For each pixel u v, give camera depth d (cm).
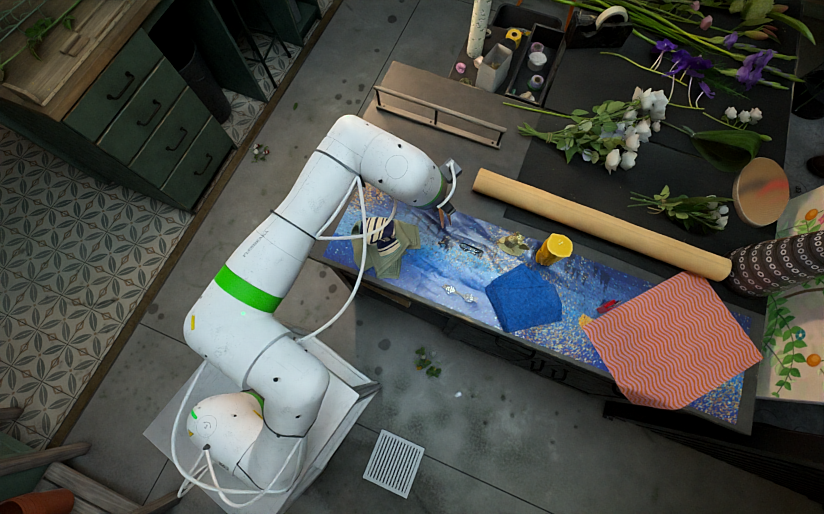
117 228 210.0
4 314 195.5
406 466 171.5
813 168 143.4
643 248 105.5
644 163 119.7
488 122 113.9
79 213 213.1
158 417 110.8
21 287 199.9
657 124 120.7
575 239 111.9
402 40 250.4
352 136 67.9
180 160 185.9
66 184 219.0
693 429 120.1
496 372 184.2
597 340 102.6
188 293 198.0
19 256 205.4
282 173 219.9
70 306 196.5
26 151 226.2
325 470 171.6
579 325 104.2
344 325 192.1
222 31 186.3
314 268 201.7
